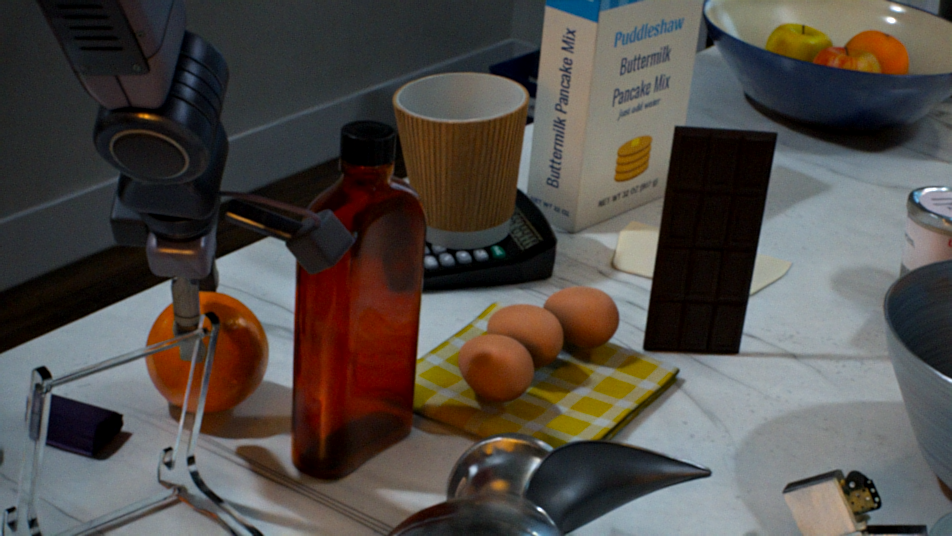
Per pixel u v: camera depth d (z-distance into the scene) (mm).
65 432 976
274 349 1122
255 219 860
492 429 1041
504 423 1046
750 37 1750
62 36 715
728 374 1163
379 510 964
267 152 3647
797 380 1166
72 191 3192
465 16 4166
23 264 3124
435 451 1028
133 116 760
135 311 1148
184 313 922
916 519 1020
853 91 1551
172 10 740
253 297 1187
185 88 773
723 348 1184
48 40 3003
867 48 1671
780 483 1040
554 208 1354
